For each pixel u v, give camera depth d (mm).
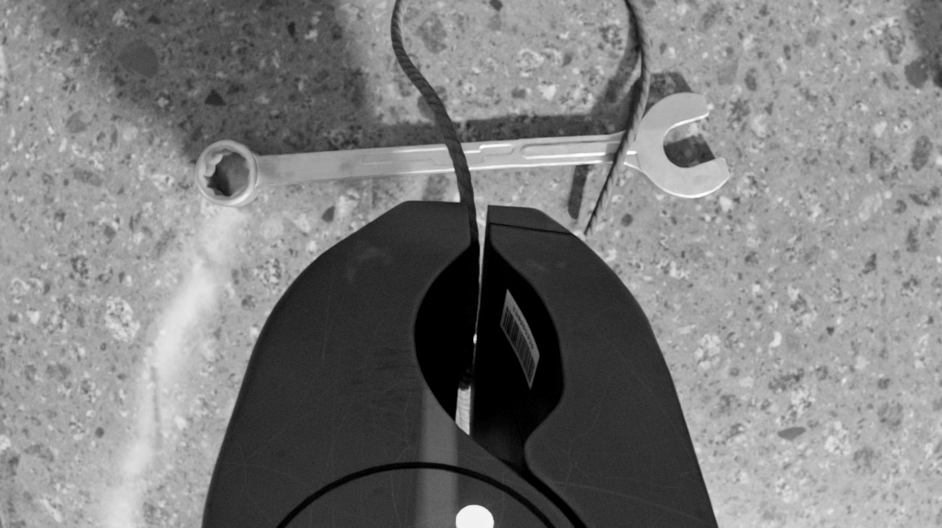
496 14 227
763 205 227
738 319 229
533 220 139
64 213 236
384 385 87
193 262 235
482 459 79
